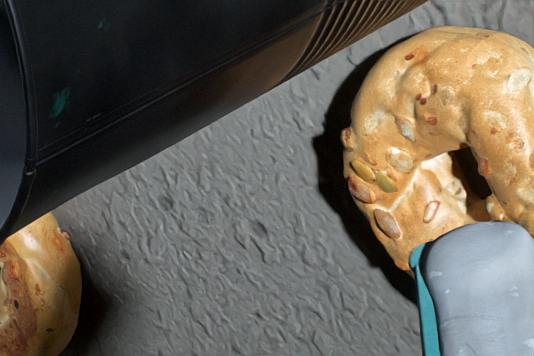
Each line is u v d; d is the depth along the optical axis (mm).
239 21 264
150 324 595
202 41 258
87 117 243
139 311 596
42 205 254
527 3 410
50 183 248
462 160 450
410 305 491
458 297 148
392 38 448
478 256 152
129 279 592
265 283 536
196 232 551
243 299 549
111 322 613
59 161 245
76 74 237
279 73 293
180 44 254
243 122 508
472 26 426
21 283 593
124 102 249
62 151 243
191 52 257
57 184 251
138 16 243
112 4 238
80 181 259
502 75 401
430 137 423
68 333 607
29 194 245
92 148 251
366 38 455
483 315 145
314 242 509
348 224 495
